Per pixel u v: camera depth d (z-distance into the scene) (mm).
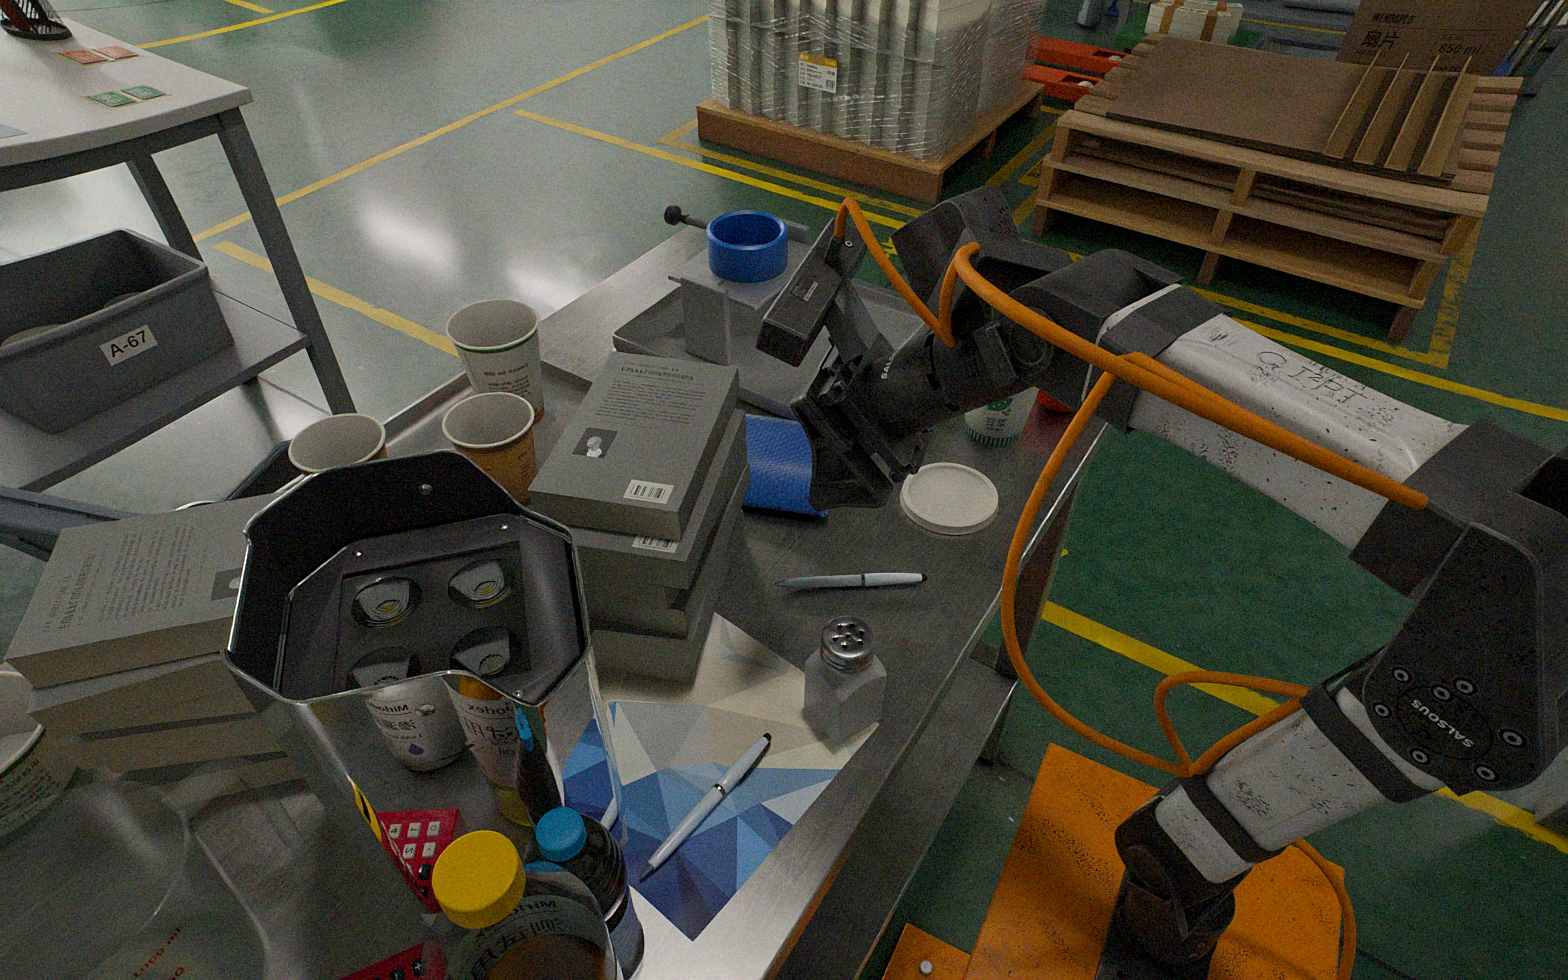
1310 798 487
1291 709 471
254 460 2150
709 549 728
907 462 623
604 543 651
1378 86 2851
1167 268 2834
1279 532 2012
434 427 971
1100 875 717
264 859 635
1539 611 338
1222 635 1805
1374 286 2532
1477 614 355
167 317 1824
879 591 815
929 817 1254
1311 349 2523
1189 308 459
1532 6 3124
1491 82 2919
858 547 854
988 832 1506
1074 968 667
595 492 647
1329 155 2486
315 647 501
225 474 2114
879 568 835
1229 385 425
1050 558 1234
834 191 3199
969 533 869
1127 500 2080
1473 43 3214
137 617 563
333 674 489
